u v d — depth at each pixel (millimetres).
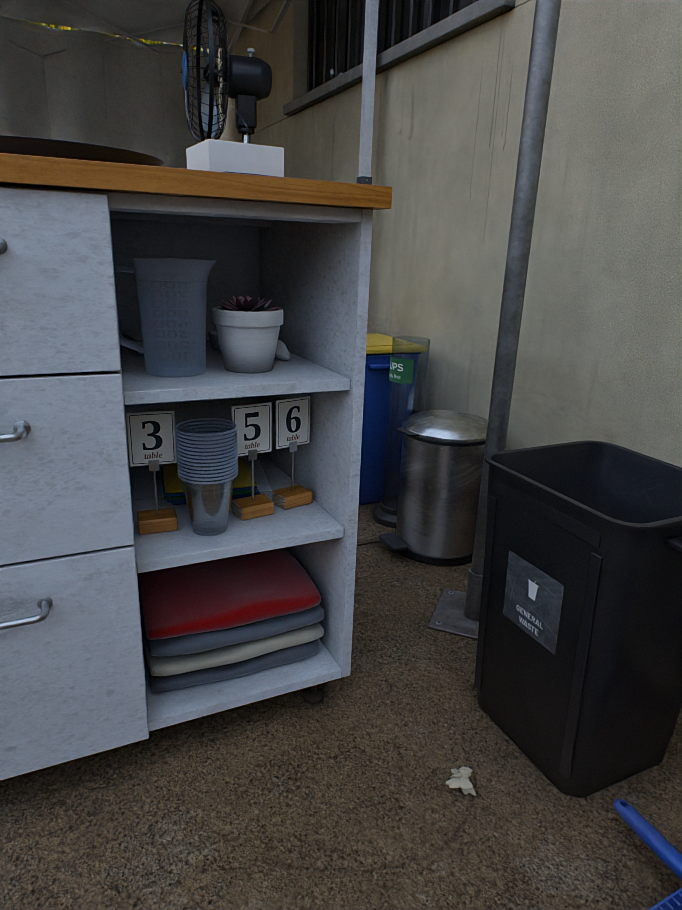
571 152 1409
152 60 3433
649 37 1208
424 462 1587
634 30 1235
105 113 3440
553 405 1541
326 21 2525
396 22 2157
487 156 1666
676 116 1175
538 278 1542
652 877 837
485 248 1712
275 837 875
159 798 930
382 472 2018
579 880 830
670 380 1243
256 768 990
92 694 882
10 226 673
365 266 884
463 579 1589
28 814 897
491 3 1543
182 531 985
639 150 1253
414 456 1606
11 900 779
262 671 1082
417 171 1971
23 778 956
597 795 962
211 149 974
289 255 1118
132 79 3458
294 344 1141
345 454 988
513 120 1564
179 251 1197
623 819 870
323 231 976
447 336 1916
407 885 815
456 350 1882
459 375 1881
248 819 901
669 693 954
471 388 1834
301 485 1130
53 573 806
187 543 946
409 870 835
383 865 841
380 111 2136
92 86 3353
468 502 1606
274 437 1301
